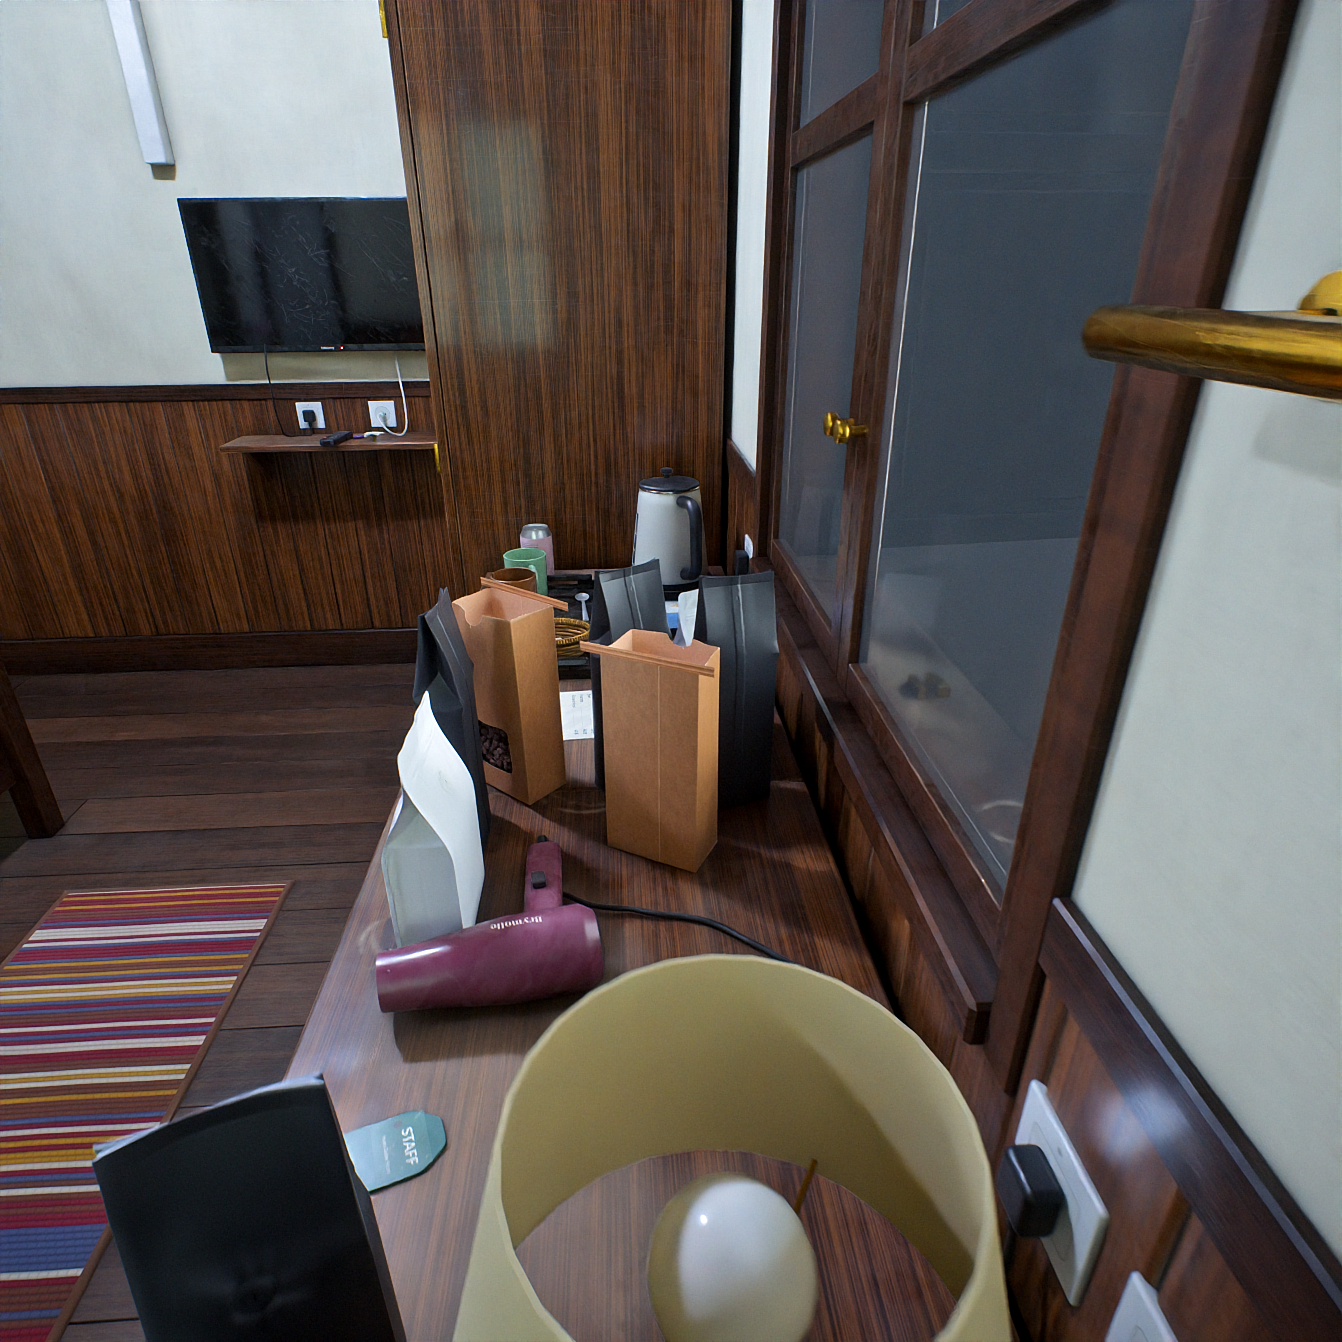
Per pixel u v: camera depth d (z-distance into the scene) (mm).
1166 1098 379
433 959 716
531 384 1711
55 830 2258
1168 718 387
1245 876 342
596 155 1545
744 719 980
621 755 894
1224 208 330
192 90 2434
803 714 1149
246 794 2428
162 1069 1582
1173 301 359
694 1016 352
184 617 3117
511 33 1460
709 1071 384
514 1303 226
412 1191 600
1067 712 456
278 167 2527
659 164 1557
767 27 1260
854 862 916
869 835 795
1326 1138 306
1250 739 337
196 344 2724
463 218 1577
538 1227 577
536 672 982
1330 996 303
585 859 938
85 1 2333
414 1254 562
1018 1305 552
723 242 1619
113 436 2827
